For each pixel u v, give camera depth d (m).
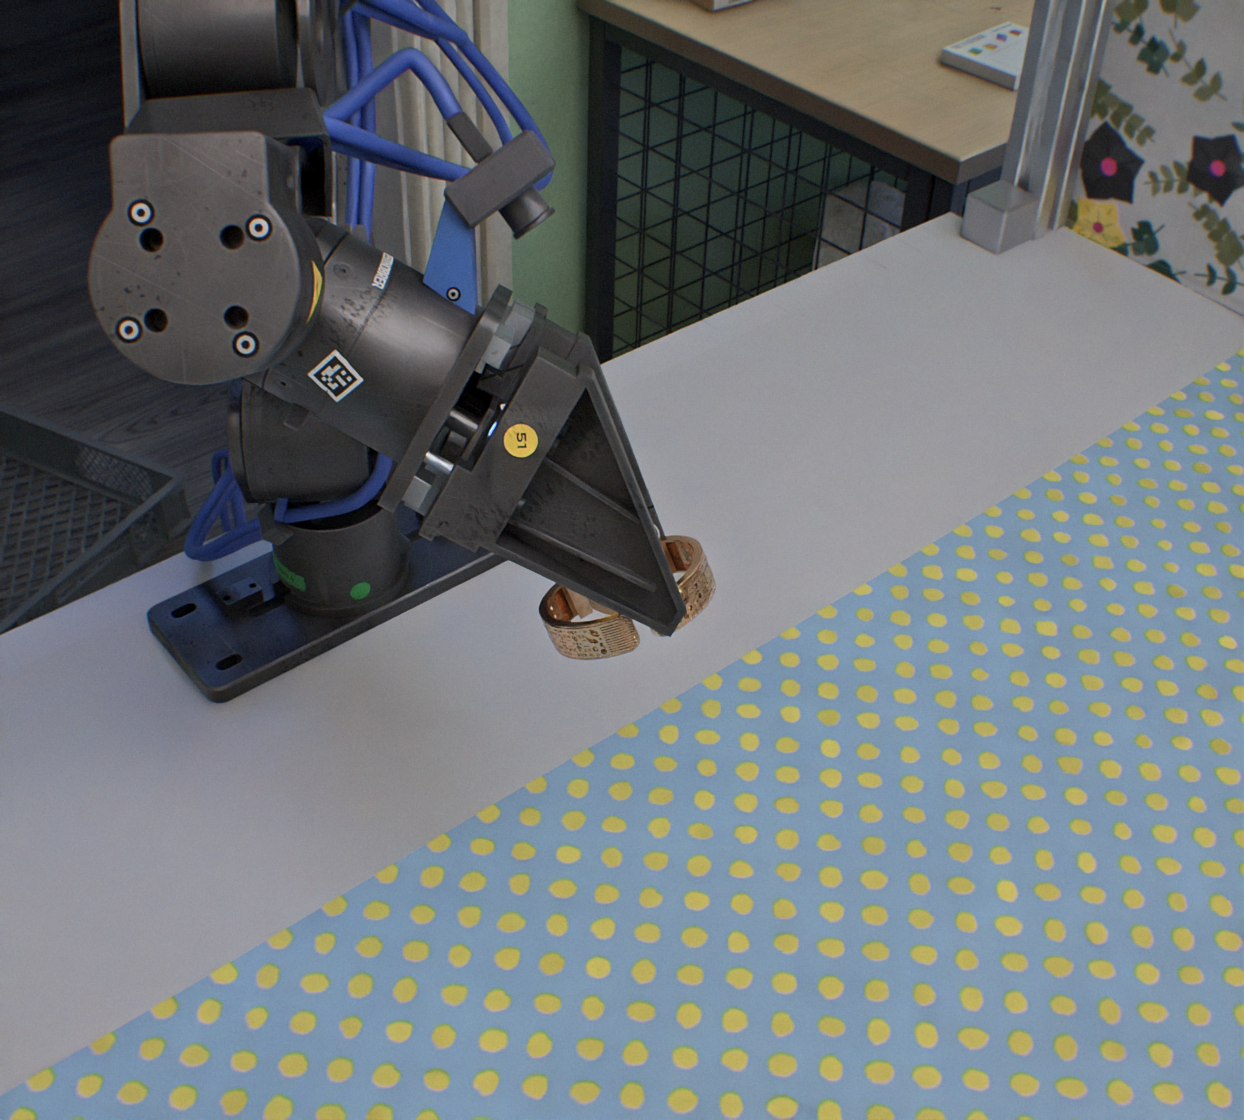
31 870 0.650
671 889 0.654
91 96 3.370
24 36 3.639
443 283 0.512
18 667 0.748
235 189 0.419
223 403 2.472
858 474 0.881
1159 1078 0.587
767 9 1.415
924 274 1.058
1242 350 0.996
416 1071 0.583
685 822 0.682
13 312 2.670
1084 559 0.828
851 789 0.699
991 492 0.872
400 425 0.507
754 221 1.801
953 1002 0.614
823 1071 0.588
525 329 0.519
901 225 1.281
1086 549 0.835
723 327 1.003
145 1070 0.578
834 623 0.784
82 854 0.658
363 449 0.681
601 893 0.651
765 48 1.342
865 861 0.668
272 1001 0.605
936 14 1.422
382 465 0.683
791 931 0.639
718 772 0.705
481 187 0.497
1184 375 0.972
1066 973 0.625
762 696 0.743
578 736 0.721
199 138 0.416
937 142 1.206
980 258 1.078
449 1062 0.587
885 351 0.981
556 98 1.525
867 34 1.376
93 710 0.723
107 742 0.708
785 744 0.719
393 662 0.755
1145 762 0.716
